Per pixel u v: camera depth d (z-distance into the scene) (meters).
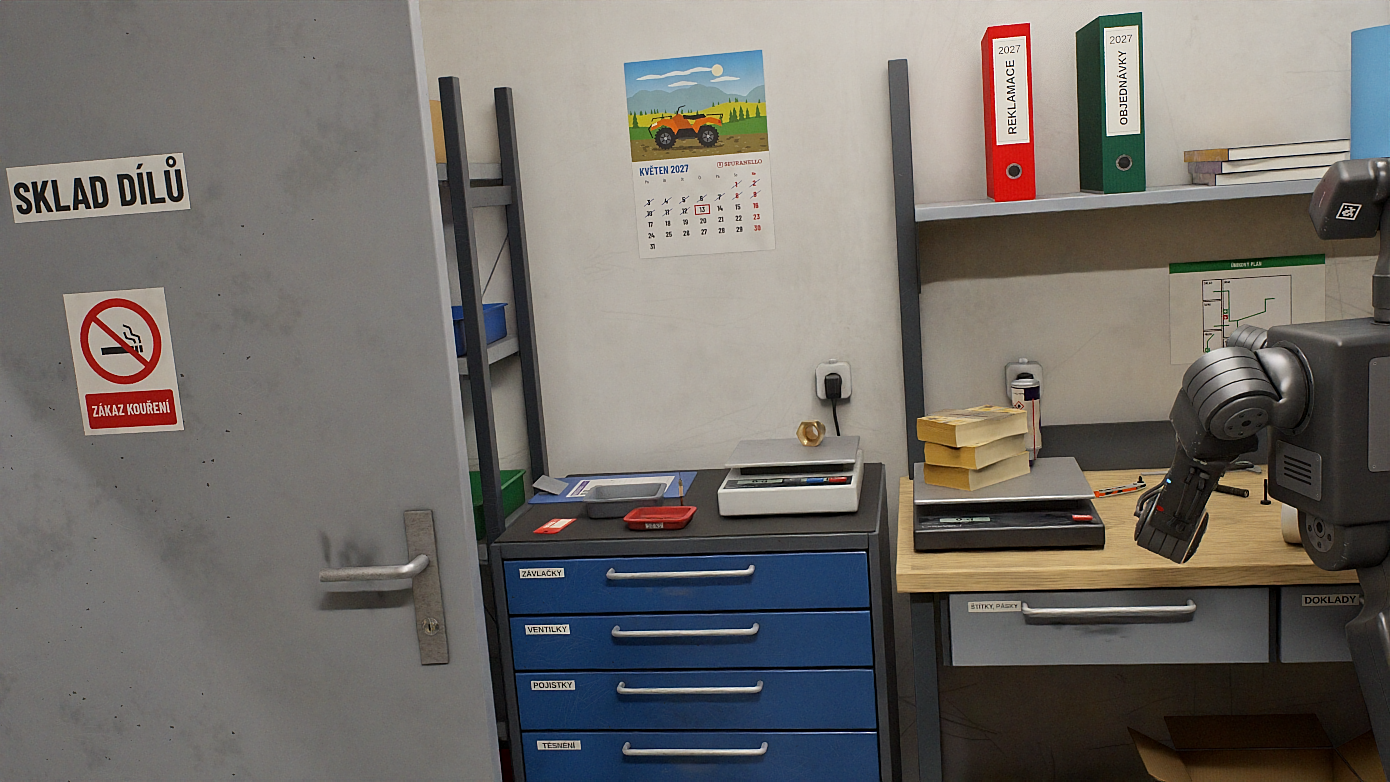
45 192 1.787
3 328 1.831
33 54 1.756
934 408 2.819
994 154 2.410
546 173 2.873
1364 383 1.597
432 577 1.803
